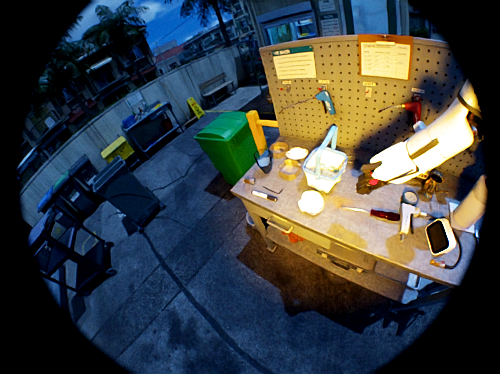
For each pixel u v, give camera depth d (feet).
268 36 9.185
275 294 3.696
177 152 11.064
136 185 5.987
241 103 14.341
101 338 3.144
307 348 2.554
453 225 1.198
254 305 3.617
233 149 5.176
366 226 1.717
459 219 1.153
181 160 10.040
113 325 3.560
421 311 2.105
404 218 1.517
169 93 13.225
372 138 2.301
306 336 2.764
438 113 1.372
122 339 3.189
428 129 0.657
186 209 6.818
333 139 2.202
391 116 1.879
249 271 4.327
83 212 8.617
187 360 2.749
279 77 2.601
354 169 2.361
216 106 15.924
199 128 12.978
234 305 3.724
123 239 6.531
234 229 5.475
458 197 1.378
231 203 6.350
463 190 1.388
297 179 2.574
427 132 0.660
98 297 4.451
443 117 0.550
